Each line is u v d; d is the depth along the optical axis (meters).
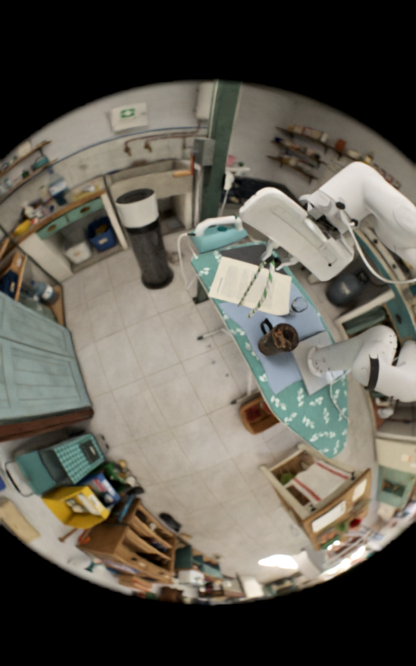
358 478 0.470
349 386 1.459
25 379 0.611
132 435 1.238
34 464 0.479
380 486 0.979
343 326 1.549
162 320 1.500
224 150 0.298
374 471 1.149
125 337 1.441
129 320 1.481
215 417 1.328
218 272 0.622
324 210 0.140
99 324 1.453
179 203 1.533
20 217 0.673
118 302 1.518
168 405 1.328
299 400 0.523
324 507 0.423
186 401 1.346
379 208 0.081
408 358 0.185
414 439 0.622
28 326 0.766
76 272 1.580
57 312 1.399
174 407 1.327
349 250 0.195
